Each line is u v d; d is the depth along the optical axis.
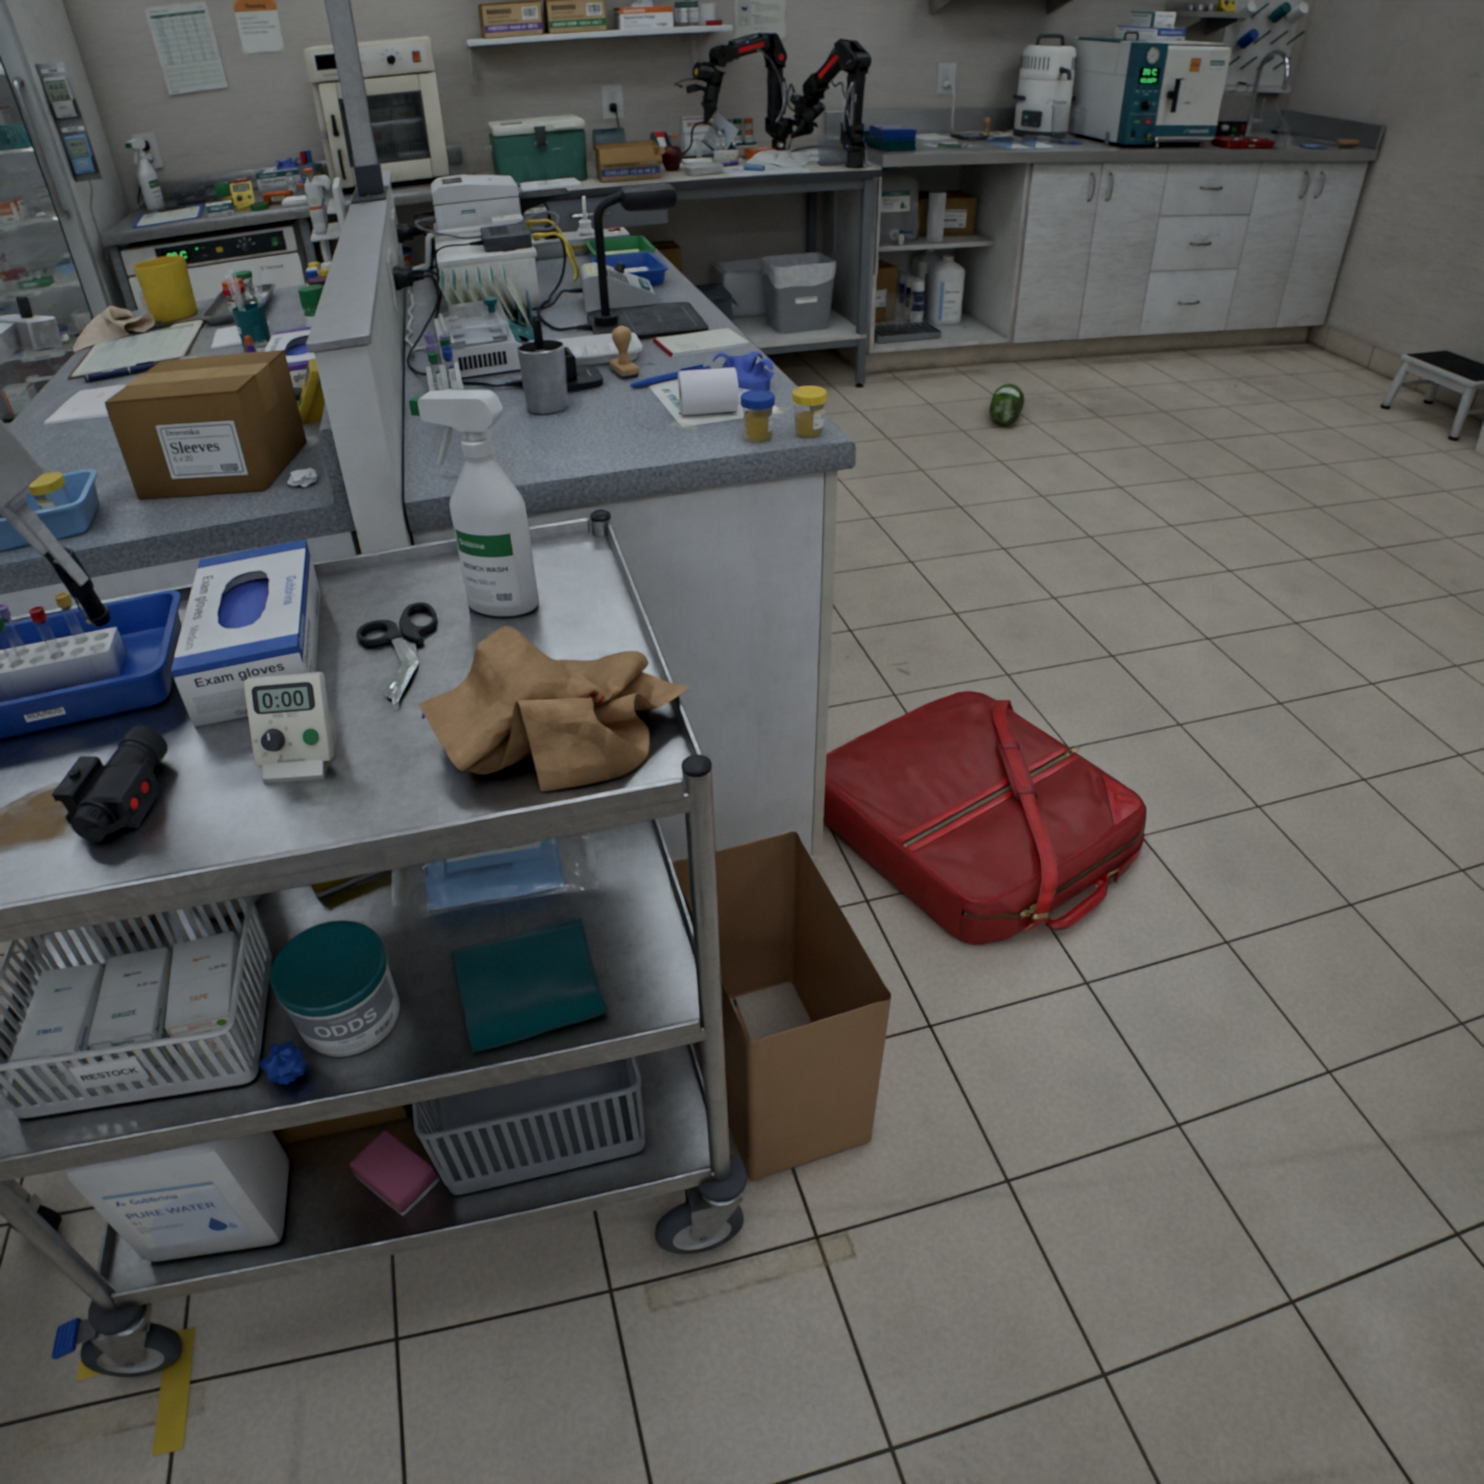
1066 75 3.881
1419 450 3.615
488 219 2.064
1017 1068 1.614
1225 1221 1.387
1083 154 3.770
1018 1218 1.412
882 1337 1.288
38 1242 1.011
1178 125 3.823
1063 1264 1.354
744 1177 1.281
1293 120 4.422
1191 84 3.733
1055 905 1.832
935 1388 1.232
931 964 1.791
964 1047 1.651
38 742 0.944
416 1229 1.206
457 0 3.464
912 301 4.344
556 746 0.855
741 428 1.398
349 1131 1.315
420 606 1.109
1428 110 3.800
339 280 1.313
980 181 4.159
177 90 3.390
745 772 1.683
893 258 4.472
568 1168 1.266
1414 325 4.092
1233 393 4.081
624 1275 1.366
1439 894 1.863
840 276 4.258
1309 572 2.868
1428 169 3.859
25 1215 0.986
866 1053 1.360
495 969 1.127
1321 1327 1.258
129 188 3.538
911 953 1.813
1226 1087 1.562
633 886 1.233
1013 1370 1.245
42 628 1.052
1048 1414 1.199
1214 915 1.851
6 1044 0.990
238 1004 0.995
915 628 2.656
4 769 0.911
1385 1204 1.387
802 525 1.430
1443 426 3.818
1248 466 3.476
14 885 0.788
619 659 0.956
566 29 3.451
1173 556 2.947
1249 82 4.345
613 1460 1.174
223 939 1.090
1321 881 1.906
